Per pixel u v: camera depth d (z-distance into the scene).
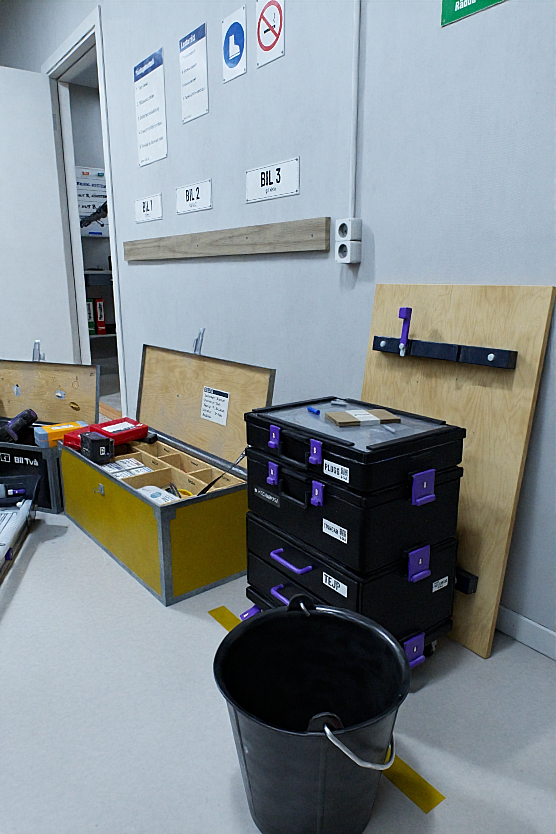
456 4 1.271
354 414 1.252
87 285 4.969
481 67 1.249
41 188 3.563
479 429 1.312
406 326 1.415
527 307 1.218
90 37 2.933
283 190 1.847
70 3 3.056
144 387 2.199
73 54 3.158
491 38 1.221
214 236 2.191
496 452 1.278
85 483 1.873
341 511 1.088
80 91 5.065
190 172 2.307
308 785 0.806
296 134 1.763
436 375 1.406
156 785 0.988
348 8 1.525
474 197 1.308
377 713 0.969
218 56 2.035
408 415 1.275
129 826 0.914
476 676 1.252
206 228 2.270
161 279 2.657
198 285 2.387
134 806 0.949
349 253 1.595
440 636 1.264
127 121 2.705
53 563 1.751
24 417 2.292
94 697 1.194
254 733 0.810
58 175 3.660
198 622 1.451
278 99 1.807
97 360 5.602
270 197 1.907
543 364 1.233
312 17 1.636
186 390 1.960
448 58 1.310
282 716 1.049
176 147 2.369
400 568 1.131
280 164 1.840
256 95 1.894
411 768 1.019
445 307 1.384
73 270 3.816
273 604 1.345
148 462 1.925
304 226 1.763
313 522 1.165
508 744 1.071
